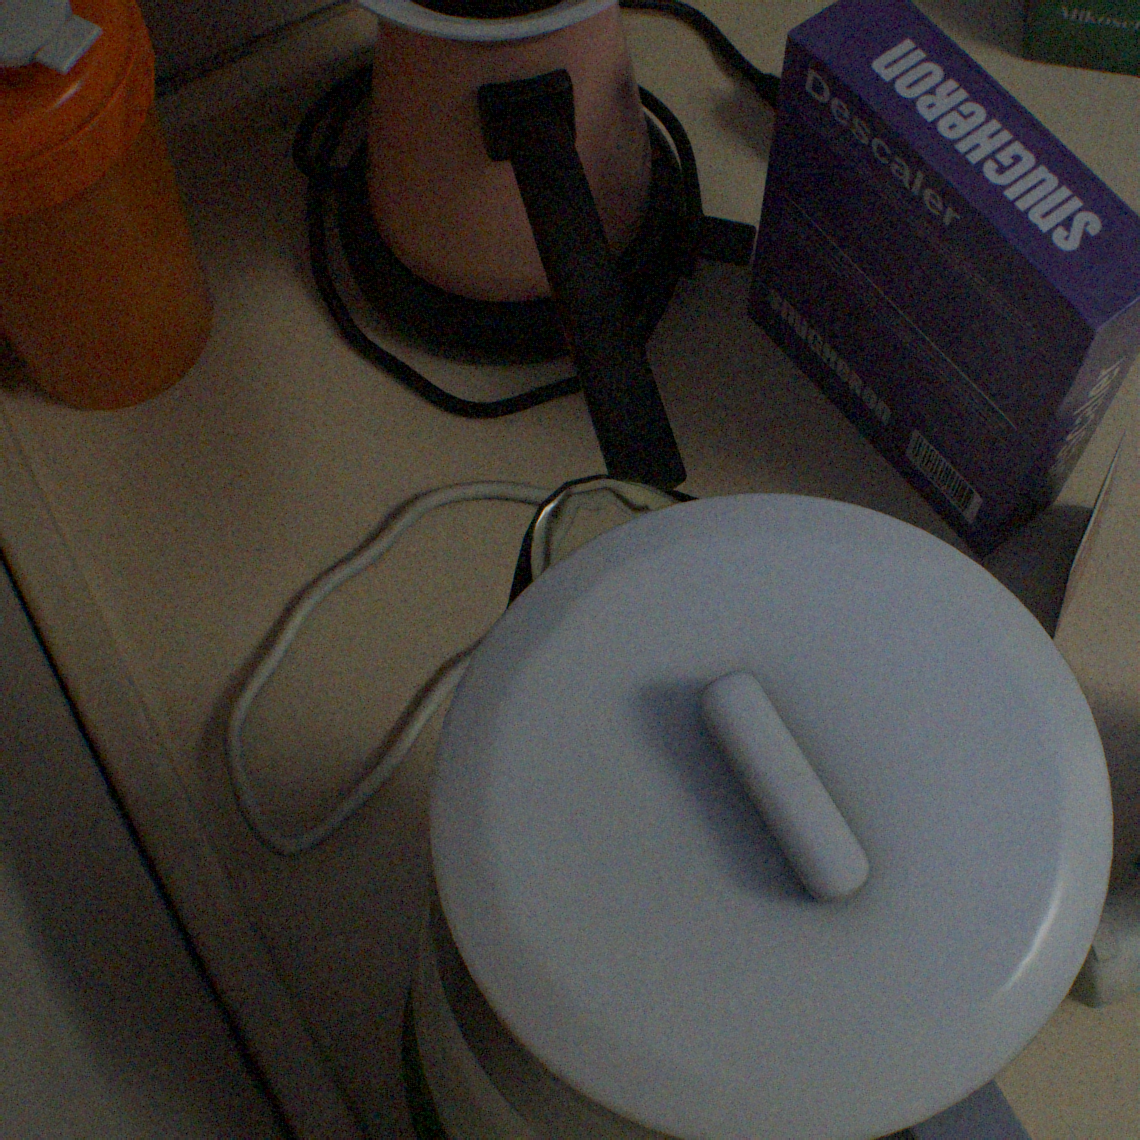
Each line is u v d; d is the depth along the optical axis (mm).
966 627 304
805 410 688
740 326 698
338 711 635
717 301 701
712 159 723
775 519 309
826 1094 277
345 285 692
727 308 701
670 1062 277
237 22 670
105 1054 356
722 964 281
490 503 666
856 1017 280
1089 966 590
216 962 568
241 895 598
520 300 660
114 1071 355
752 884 285
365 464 667
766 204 623
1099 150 740
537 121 558
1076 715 304
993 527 646
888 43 537
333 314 681
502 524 663
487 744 292
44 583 606
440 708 639
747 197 718
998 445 603
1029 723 299
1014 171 525
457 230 624
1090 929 293
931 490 669
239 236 696
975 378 585
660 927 282
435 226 627
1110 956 587
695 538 306
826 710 296
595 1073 278
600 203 632
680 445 679
